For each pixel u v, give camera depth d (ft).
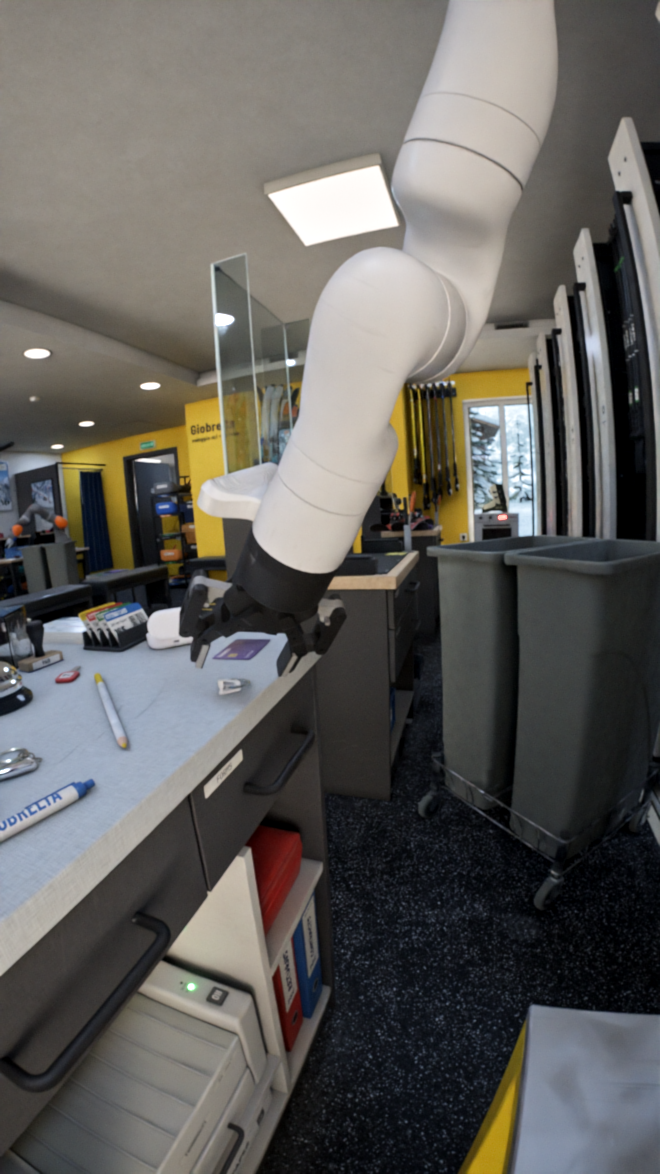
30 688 1.601
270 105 4.256
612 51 2.797
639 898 2.938
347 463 0.876
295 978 2.110
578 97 3.663
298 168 5.604
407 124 4.630
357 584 4.538
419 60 3.486
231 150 5.077
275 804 2.299
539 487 12.931
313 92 4.061
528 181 5.646
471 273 0.732
